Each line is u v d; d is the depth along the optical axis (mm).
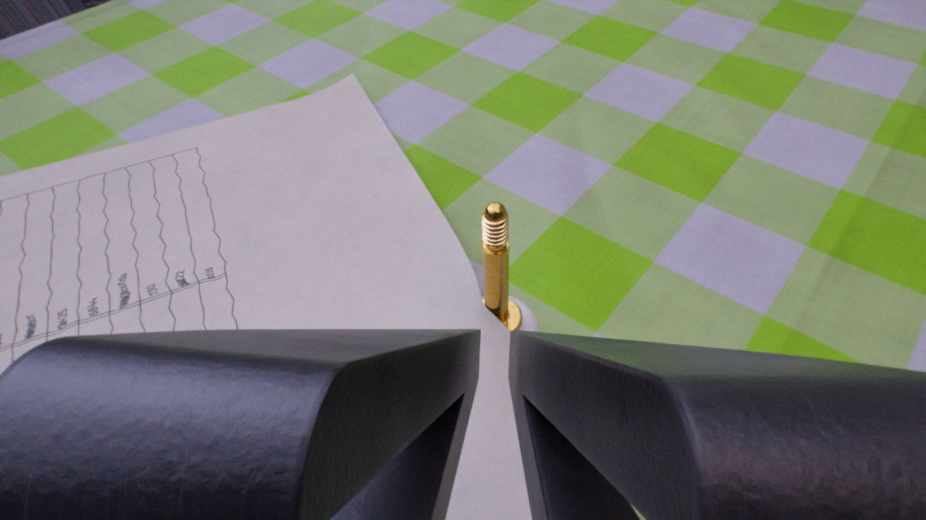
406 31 297
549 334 89
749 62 262
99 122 248
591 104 244
